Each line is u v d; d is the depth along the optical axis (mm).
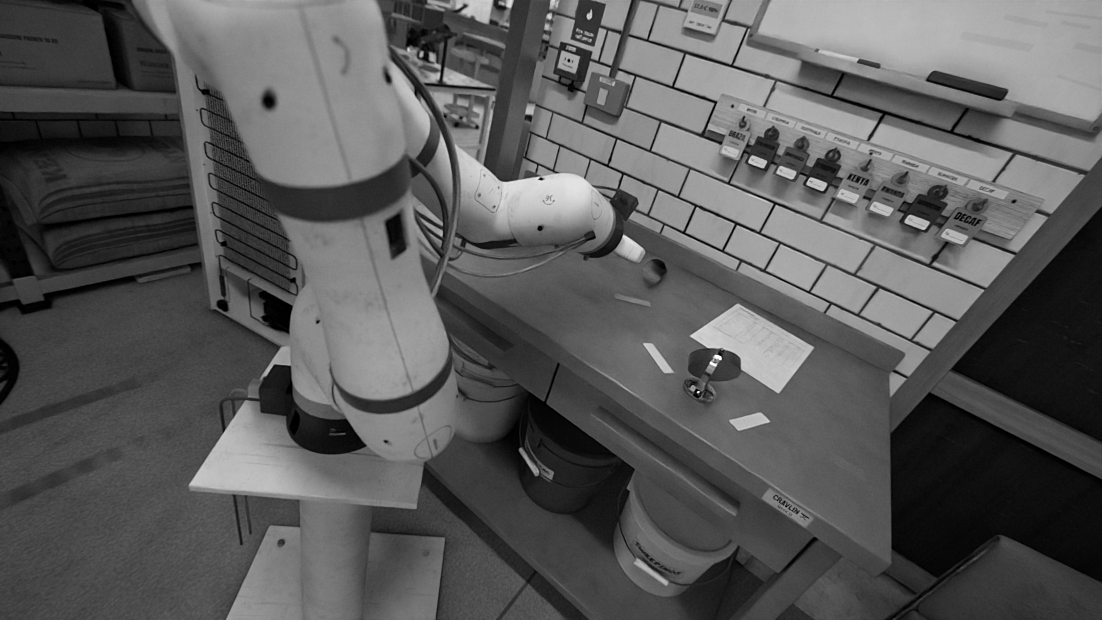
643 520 1119
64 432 1367
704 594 1249
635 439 867
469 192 623
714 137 1225
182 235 2130
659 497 1185
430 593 1248
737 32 1124
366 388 437
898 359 1110
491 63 8253
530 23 1231
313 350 572
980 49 893
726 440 772
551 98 1465
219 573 1173
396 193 336
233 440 667
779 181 1168
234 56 247
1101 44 808
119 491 1272
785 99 1109
